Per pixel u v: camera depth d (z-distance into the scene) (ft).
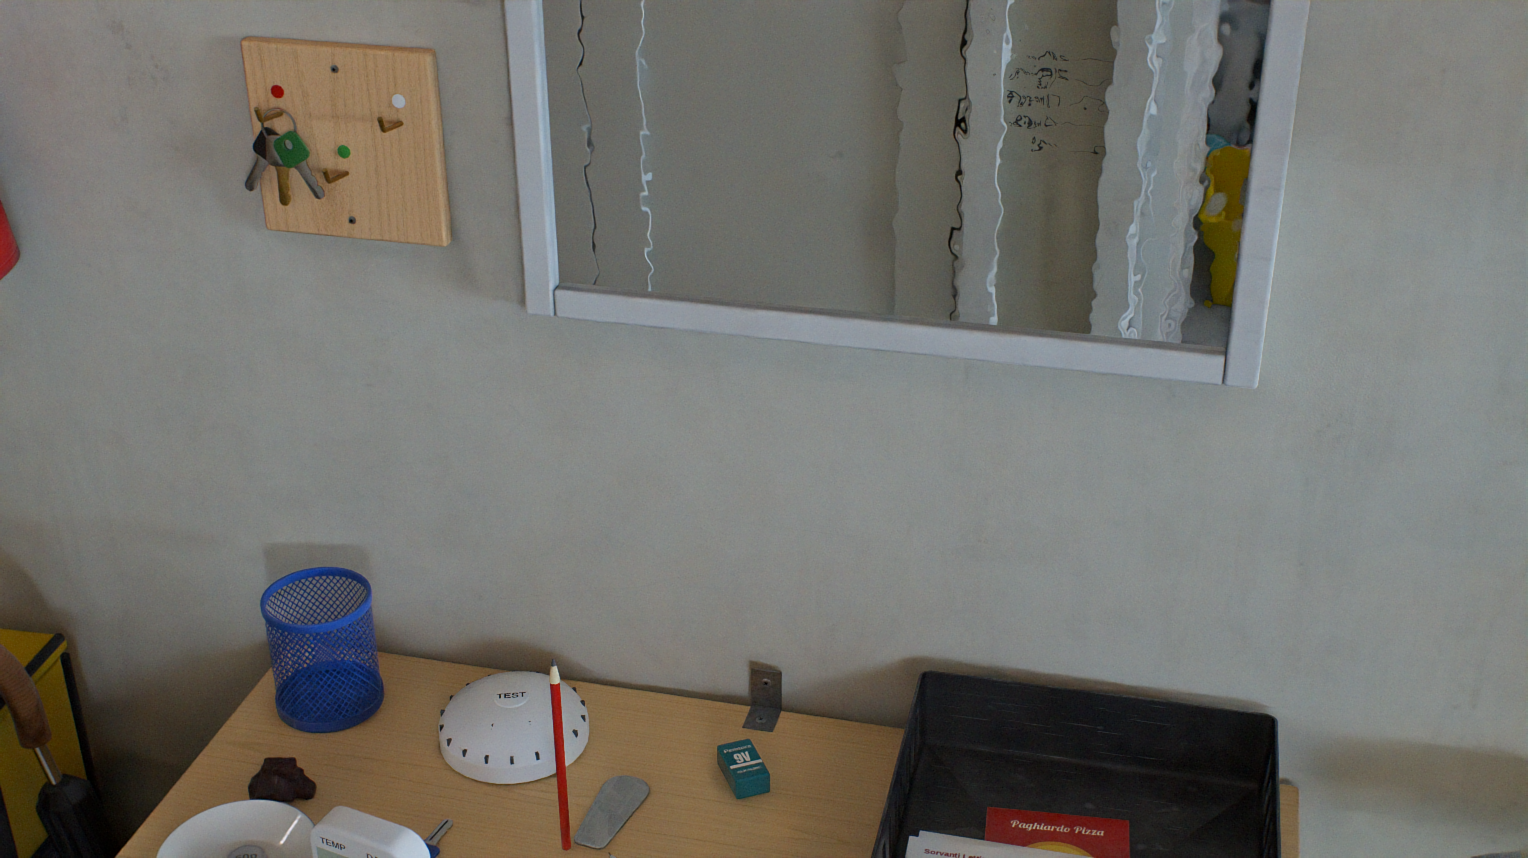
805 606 4.573
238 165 4.380
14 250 4.518
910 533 4.402
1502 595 4.105
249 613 5.027
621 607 4.712
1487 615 4.136
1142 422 4.122
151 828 4.302
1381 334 3.895
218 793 4.412
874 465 4.339
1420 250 3.792
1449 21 3.572
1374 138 3.710
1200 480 4.153
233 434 4.756
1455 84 3.624
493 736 4.434
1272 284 3.902
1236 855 4.185
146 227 4.525
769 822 4.311
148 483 4.900
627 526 4.591
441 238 4.285
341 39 4.162
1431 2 3.564
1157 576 4.294
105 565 5.073
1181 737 4.388
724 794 4.400
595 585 4.699
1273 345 3.964
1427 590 4.143
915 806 4.339
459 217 4.300
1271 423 4.048
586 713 4.583
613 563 4.654
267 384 4.656
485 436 4.569
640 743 4.573
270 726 4.639
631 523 4.584
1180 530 4.224
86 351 4.746
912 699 4.625
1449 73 3.617
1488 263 3.771
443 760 4.518
